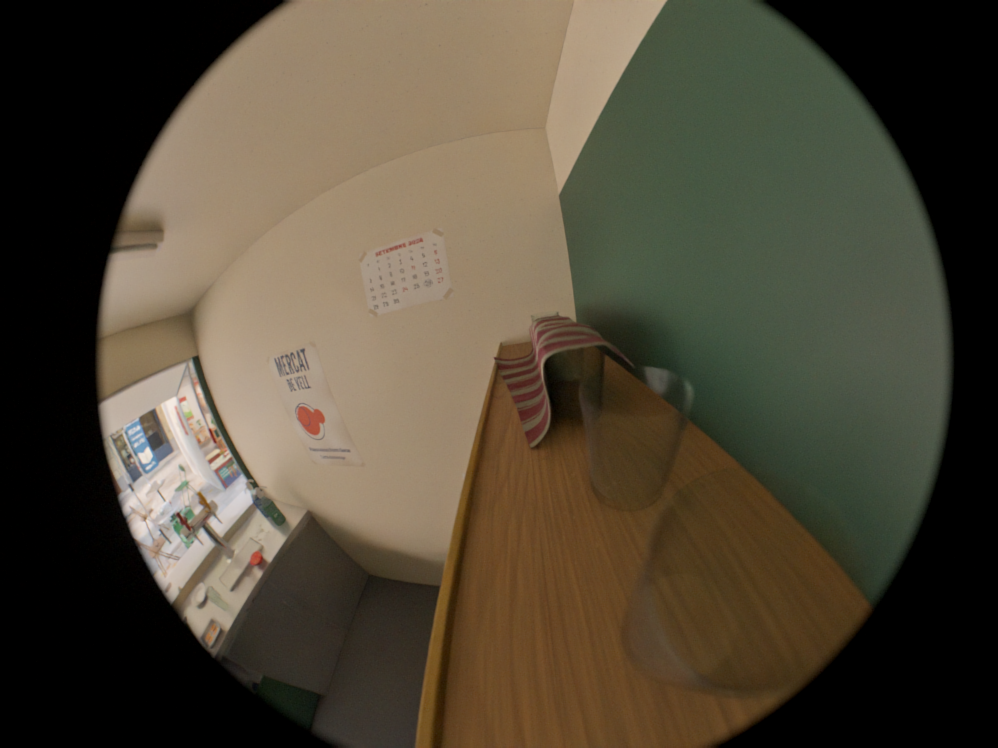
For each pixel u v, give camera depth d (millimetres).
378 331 652
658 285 235
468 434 772
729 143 79
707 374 176
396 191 527
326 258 565
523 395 340
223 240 336
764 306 103
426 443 779
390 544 1012
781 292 87
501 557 115
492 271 622
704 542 90
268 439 772
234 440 782
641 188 208
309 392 700
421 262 600
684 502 123
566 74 240
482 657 54
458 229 580
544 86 314
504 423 276
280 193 362
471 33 145
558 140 423
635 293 295
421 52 163
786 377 91
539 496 162
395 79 208
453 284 626
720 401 161
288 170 301
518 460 208
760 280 102
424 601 1061
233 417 728
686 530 103
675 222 175
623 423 233
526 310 659
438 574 1132
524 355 549
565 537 124
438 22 106
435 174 523
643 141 167
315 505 922
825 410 61
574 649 55
